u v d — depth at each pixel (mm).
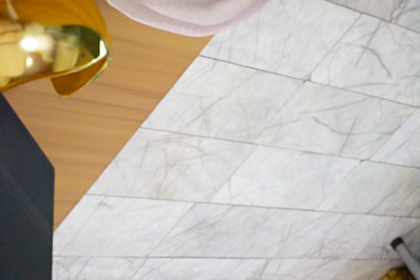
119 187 2045
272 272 2741
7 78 294
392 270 3192
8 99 364
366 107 2327
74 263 2175
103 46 320
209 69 1904
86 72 346
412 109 2452
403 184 2755
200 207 2274
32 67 298
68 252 2129
